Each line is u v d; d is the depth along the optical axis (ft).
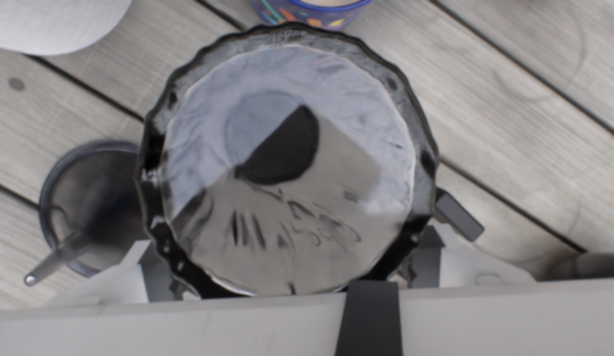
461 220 0.934
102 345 0.294
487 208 1.135
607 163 1.150
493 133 1.106
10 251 1.032
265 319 0.307
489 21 1.062
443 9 1.074
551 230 1.190
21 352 0.292
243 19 1.005
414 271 0.447
